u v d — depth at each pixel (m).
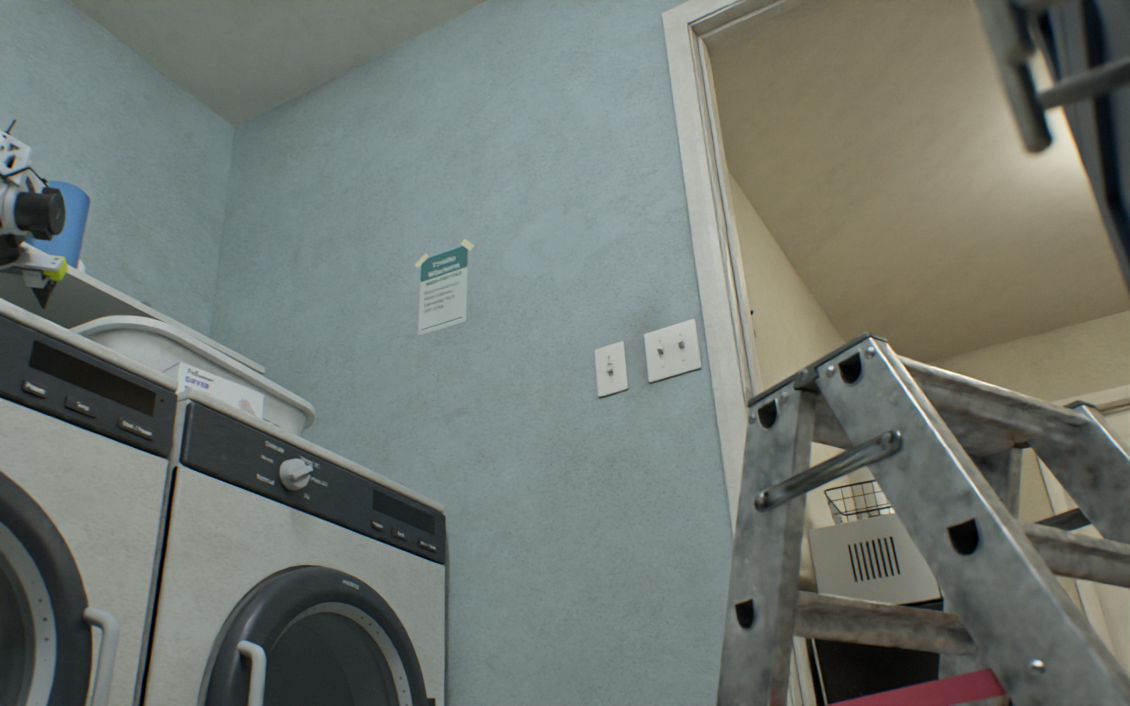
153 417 1.506
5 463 1.287
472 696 1.975
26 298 2.184
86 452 1.394
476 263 2.425
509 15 2.720
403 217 2.621
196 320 2.810
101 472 1.406
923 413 1.041
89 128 2.665
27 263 1.441
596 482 2.021
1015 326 4.644
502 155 2.525
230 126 3.168
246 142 3.117
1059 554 1.010
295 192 2.895
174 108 2.968
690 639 1.799
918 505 1.020
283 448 1.736
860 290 4.283
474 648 2.014
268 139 3.064
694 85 2.285
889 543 2.680
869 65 3.100
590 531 1.984
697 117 2.243
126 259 2.650
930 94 3.232
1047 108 0.401
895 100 3.247
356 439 2.398
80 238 2.276
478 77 2.687
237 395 1.762
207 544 1.537
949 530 0.986
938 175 3.608
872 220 3.831
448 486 2.205
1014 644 0.905
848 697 2.566
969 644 1.370
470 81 2.697
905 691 1.029
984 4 0.364
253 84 3.026
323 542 1.767
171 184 2.870
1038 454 1.354
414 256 2.543
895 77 3.154
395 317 2.492
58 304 2.212
